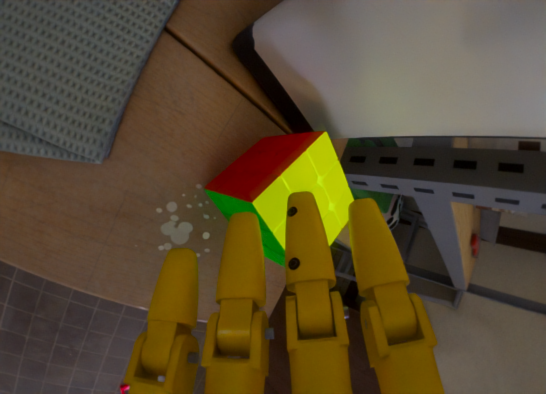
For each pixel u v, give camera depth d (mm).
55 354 656
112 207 107
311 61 107
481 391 657
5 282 550
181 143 126
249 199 96
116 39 87
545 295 652
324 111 134
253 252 66
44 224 86
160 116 117
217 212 145
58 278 91
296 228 69
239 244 68
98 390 763
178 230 131
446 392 757
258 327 51
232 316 55
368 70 93
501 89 61
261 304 62
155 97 114
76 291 722
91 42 81
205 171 137
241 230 71
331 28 86
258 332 50
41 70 70
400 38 73
